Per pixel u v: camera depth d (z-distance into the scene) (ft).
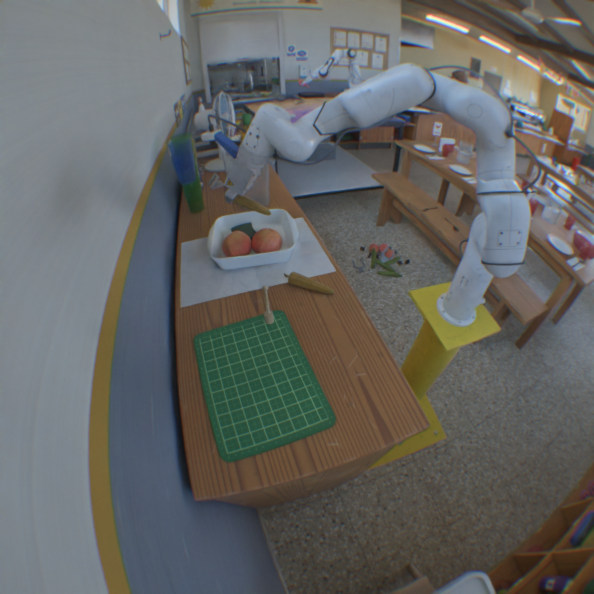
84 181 1.010
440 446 3.887
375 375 1.781
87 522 0.464
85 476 0.577
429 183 10.886
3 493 0.236
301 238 2.852
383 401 1.648
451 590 0.959
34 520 0.279
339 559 2.761
